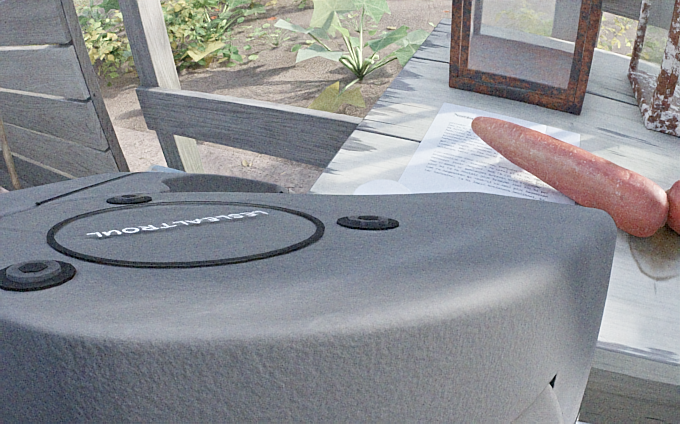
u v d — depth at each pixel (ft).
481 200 0.189
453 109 1.298
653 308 0.749
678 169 1.059
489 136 1.040
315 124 2.786
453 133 1.206
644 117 1.226
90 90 3.203
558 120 1.245
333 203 0.168
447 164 1.108
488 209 0.167
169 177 0.240
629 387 0.811
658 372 0.680
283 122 2.882
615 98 1.345
